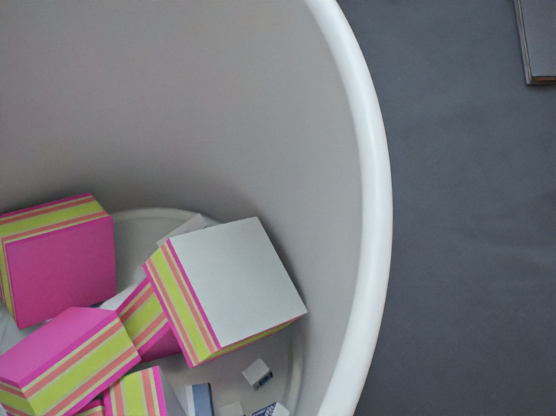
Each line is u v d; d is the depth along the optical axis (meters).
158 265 0.428
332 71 0.211
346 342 0.172
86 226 0.479
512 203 0.568
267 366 0.480
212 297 0.410
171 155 0.475
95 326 0.440
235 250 0.440
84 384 0.432
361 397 0.517
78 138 0.457
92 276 0.505
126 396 0.445
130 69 0.379
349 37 0.202
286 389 0.517
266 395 0.514
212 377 0.521
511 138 0.590
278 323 0.427
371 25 0.638
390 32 0.634
